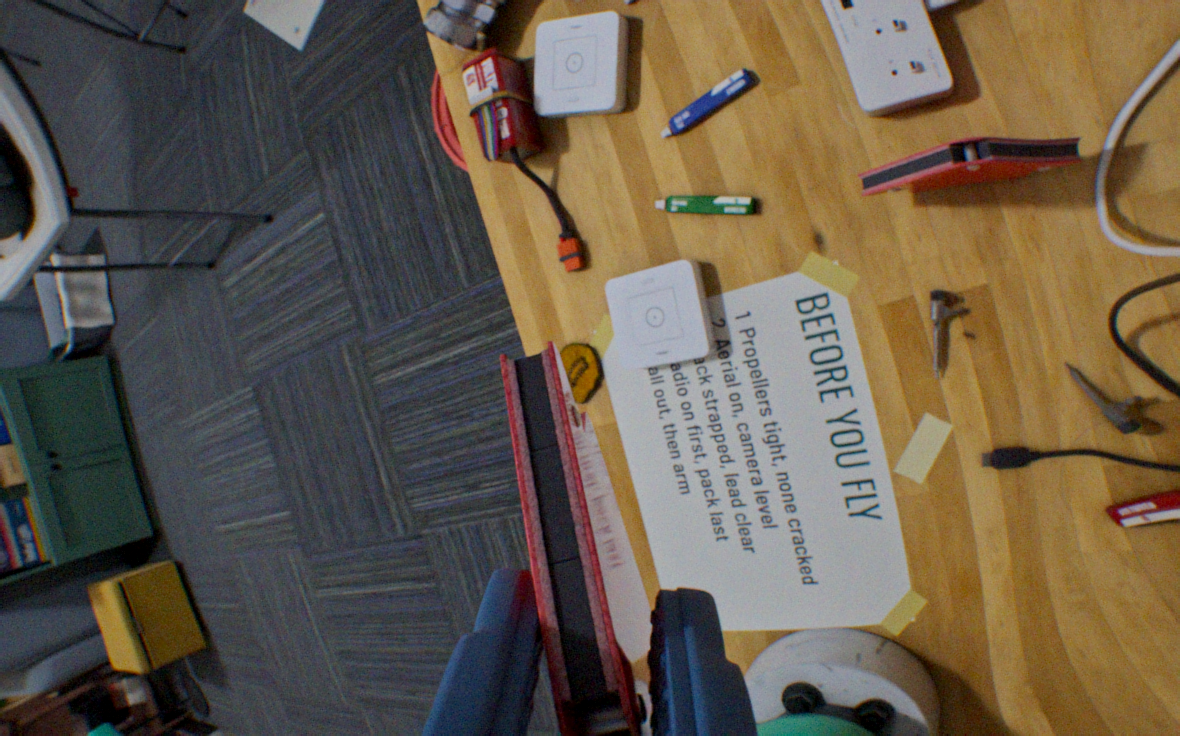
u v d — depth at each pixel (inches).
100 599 99.48
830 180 14.44
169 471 104.83
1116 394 11.75
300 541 85.66
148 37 93.22
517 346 61.83
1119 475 11.91
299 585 87.68
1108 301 11.60
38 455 94.02
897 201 13.76
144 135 96.84
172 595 104.56
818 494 15.63
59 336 110.85
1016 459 12.90
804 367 15.36
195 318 91.95
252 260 82.00
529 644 3.98
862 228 14.24
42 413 96.21
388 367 71.51
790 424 15.74
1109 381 11.78
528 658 3.86
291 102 73.98
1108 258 11.50
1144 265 11.26
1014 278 12.65
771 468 16.15
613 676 3.94
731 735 3.29
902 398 14.33
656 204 16.52
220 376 90.19
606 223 17.52
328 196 72.54
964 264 13.21
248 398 87.01
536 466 4.84
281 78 74.57
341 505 79.62
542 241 18.68
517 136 17.00
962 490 13.86
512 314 61.56
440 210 64.25
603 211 17.52
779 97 14.71
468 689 3.50
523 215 18.88
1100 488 12.11
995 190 12.56
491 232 19.58
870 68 12.81
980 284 13.09
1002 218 12.59
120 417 110.56
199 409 95.06
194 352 93.45
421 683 77.18
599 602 4.19
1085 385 11.86
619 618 4.50
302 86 72.60
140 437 110.21
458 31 17.15
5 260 60.54
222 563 99.36
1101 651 12.58
